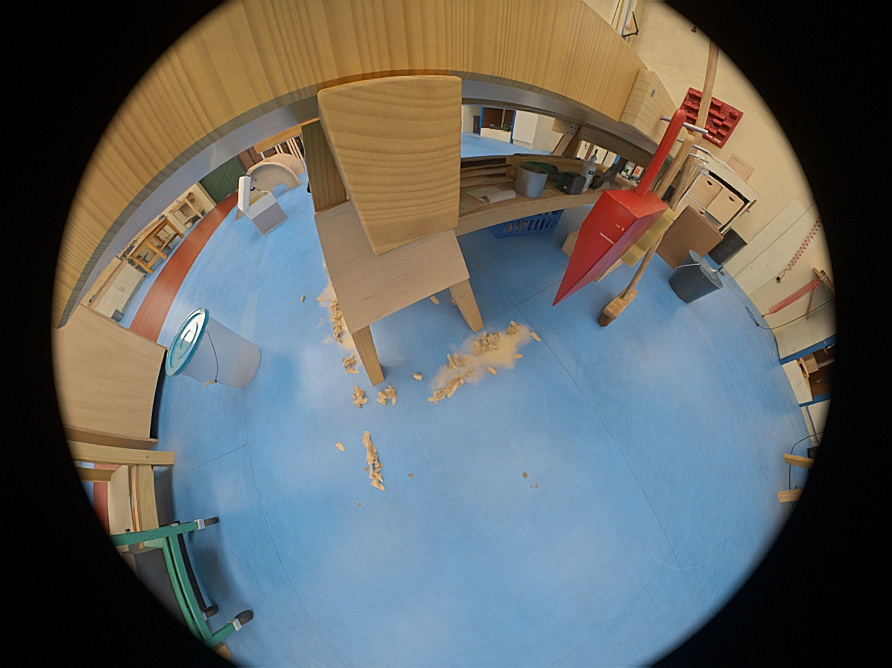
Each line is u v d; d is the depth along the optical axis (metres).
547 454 0.433
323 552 0.292
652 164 0.115
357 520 0.355
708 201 0.711
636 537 0.250
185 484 0.286
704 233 0.539
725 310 0.651
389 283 0.303
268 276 0.853
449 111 0.060
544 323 0.640
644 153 0.507
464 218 0.413
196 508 0.252
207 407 0.476
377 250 0.112
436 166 0.084
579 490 0.369
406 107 0.052
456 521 0.361
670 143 0.082
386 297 0.322
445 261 0.330
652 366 0.526
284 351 0.613
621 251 0.238
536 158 0.638
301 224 1.132
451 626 0.186
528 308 0.674
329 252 0.213
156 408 0.419
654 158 0.108
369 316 0.332
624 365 0.541
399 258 0.278
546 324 0.638
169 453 0.312
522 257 0.817
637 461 0.376
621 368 0.537
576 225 0.995
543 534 0.321
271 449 0.434
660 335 0.590
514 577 0.263
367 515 0.365
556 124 0.820
